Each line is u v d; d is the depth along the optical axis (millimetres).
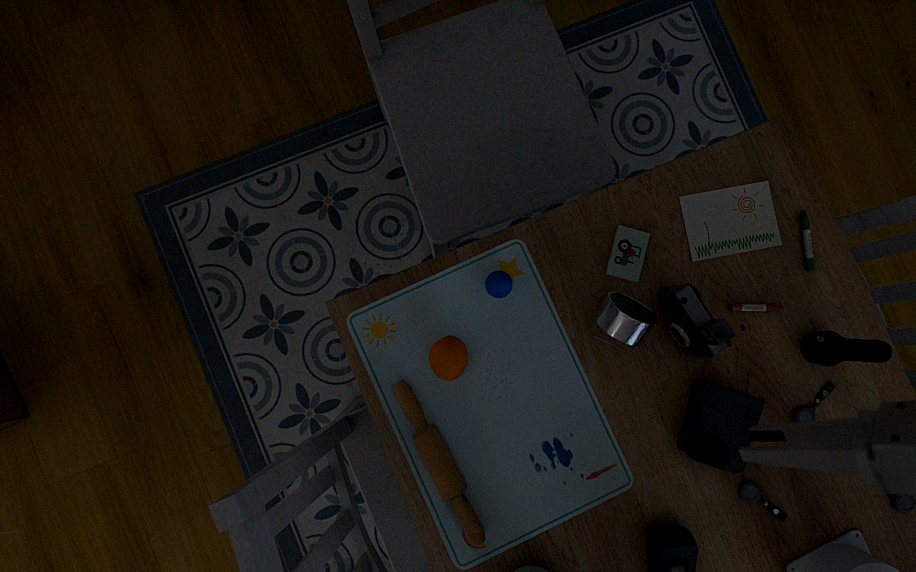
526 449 848
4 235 1562
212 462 1548
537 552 841
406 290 855
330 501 1555
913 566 867
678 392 867
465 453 843
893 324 1668
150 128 1600
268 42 1633
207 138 1606
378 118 1633
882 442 447
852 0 1730
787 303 885
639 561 847
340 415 1192
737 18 1708
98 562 1517
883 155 1701
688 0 1702
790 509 863
